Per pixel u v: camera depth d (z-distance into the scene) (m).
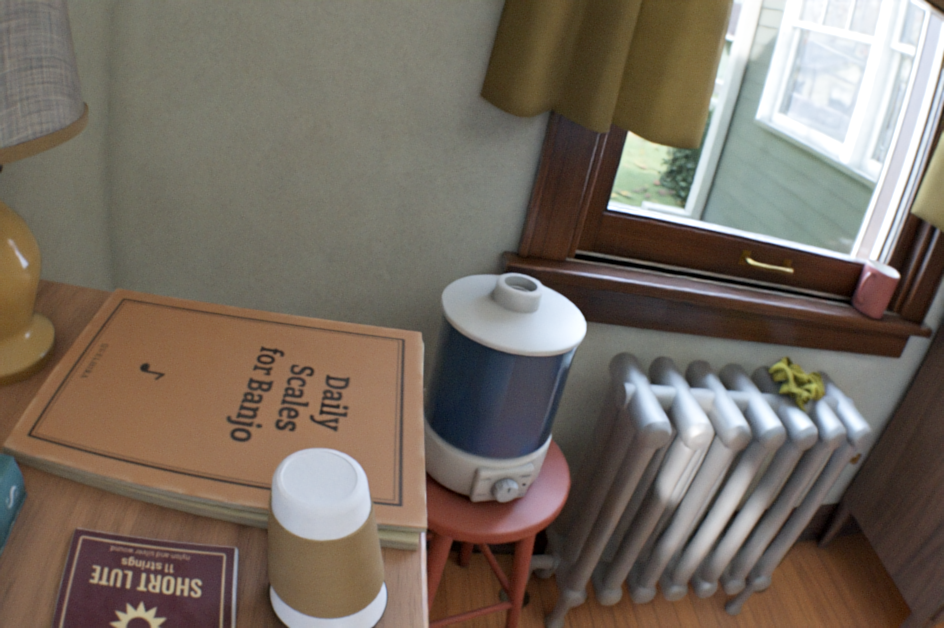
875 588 1.248
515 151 0.869
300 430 0.403
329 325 0.529
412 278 0.946
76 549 0.264
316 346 0.497
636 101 0.797
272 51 0.761
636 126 0.802
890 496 1.162
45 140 0.298
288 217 0.877
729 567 1.112
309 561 0.242
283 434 0.394
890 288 1.008
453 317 0.707
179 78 0.756
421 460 0.405
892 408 1.243
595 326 1.023
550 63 0.733
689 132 0.799
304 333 0.509
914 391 1.159
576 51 0.760
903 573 1.045
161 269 0.888
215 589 0.279
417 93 0.815
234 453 0.365
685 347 1.066
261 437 0.386
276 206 0.867
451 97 0.823
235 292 0.923
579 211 0.923
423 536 0.364
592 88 0.743
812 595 1.225
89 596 0.241
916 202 0.937
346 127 0.825
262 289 0.926
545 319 0.732
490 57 0.779
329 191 0.866
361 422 0.426
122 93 0.750
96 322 0.442
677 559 1.128
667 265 1.024
